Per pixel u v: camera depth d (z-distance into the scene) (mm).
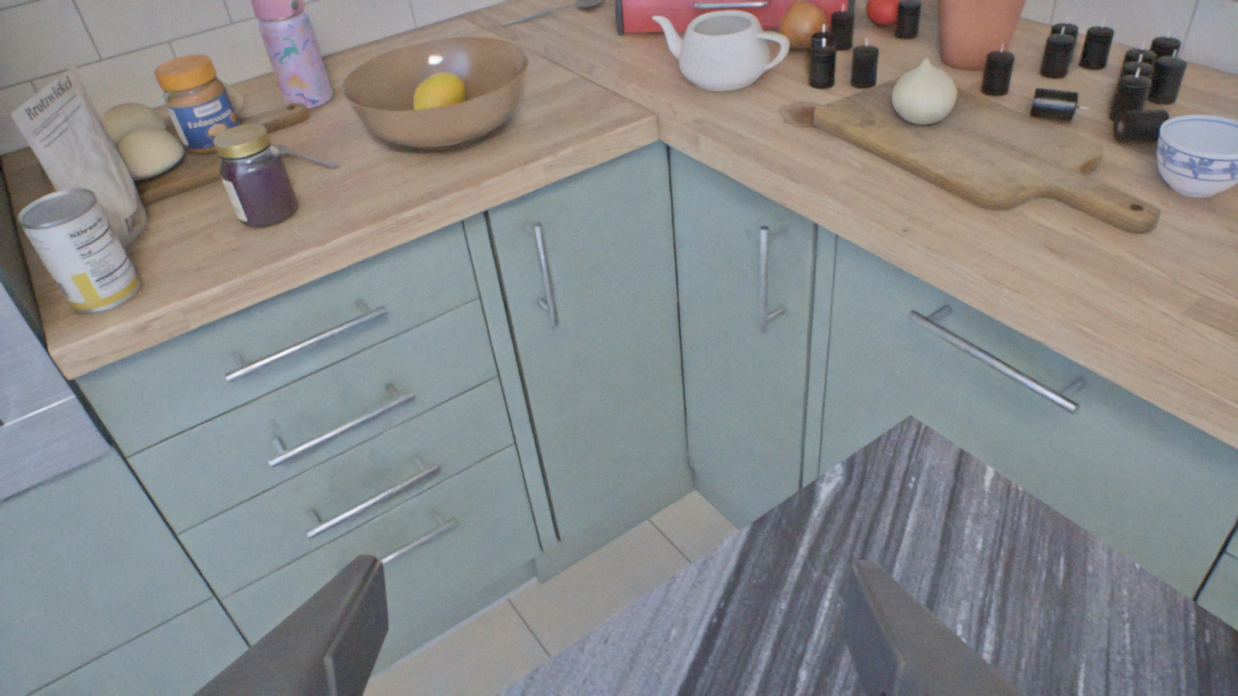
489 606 1660
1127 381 751
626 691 673
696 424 1597
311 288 1048
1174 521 820
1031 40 1270
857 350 1110
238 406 1072
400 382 1196
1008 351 901
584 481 1540
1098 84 1138
